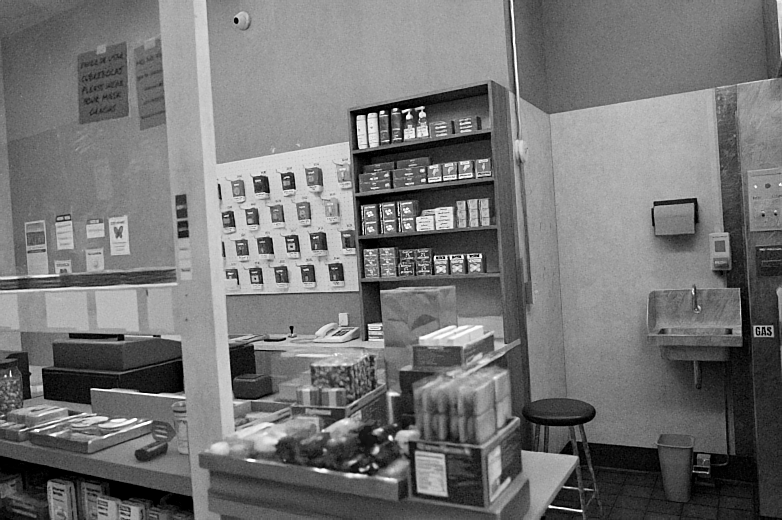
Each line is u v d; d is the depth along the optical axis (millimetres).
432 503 834
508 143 3102
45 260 5103
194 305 1131
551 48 3719
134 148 4495
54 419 1686
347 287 3606
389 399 1088
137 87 1217
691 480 3190
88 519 1507
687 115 3370
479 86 2980
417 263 3186
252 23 3894
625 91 3522
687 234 3396
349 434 949
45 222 5083
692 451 3119
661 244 3465
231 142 4023
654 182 3469
